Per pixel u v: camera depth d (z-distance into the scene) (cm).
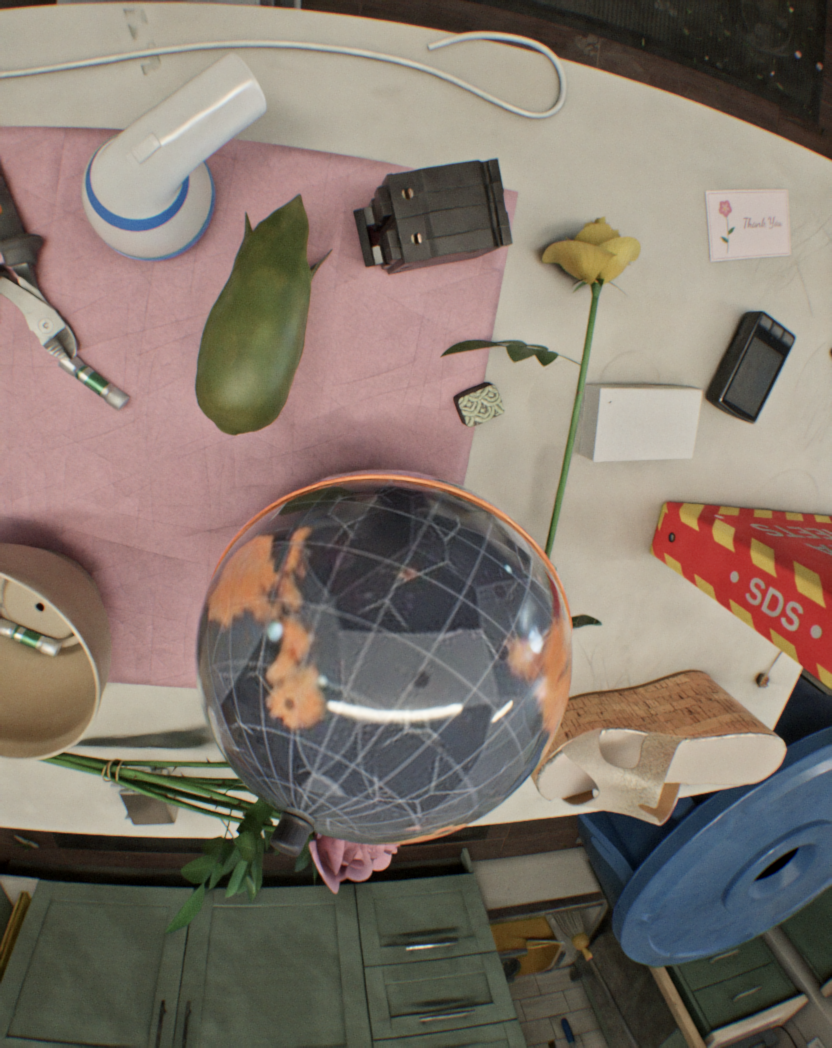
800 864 87.1
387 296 36.6
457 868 190.6
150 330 34.7
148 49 27.5
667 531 45.8
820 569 33.8
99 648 33.4
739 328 40.9
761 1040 129.0
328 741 19.2
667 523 45.8
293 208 30.2
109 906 152.0
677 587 50.6
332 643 19.4
